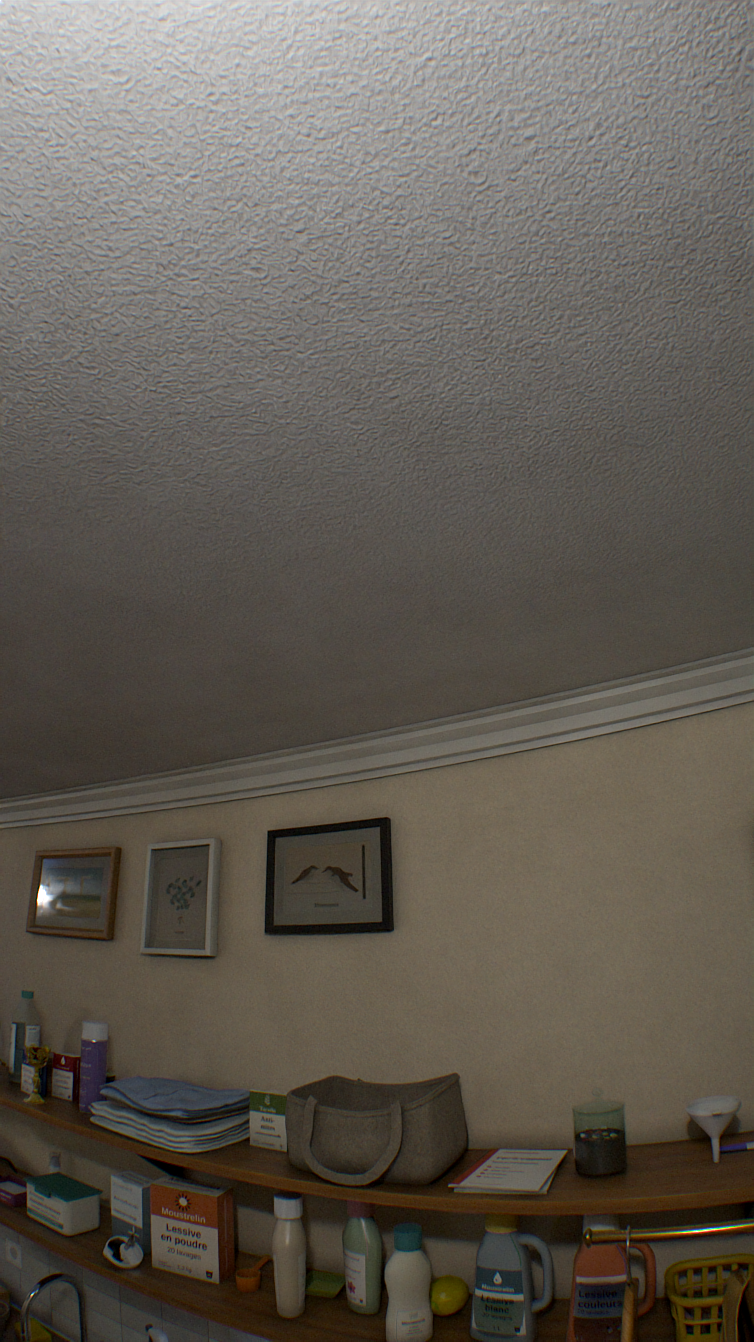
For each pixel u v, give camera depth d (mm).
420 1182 786
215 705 1242
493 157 371
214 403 588
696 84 295
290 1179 834
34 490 678
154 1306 1006
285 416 608
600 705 1205
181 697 1205
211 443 636
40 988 1598
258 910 1403
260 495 712
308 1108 902
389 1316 691
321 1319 746
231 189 393
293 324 510
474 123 347
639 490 702
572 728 1231
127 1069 1356
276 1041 1235
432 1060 1080
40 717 1291
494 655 1077
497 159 372
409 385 575
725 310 470
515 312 497
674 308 477
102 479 672
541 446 645
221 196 398
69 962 1590
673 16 253
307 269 461
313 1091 1028
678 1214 748
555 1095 951
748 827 1004
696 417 592
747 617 968
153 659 1064
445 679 1157
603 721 1206
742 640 1042
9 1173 1288
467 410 603
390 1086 1036
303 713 1284
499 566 845
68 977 1568
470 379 567
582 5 259
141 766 1587
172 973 1428
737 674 1094
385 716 1307
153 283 462
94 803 1765
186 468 667
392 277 469
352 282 473
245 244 437
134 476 672
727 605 934
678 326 494
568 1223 822
